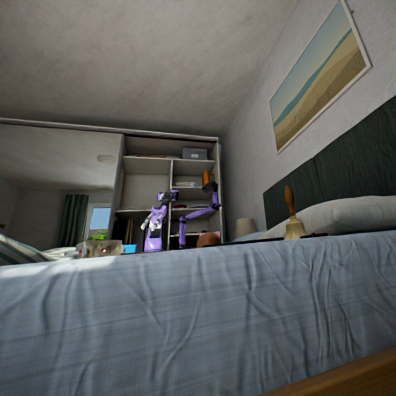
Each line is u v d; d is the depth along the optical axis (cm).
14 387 20.3
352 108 132.4
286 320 30.8
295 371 28.8
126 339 24.2
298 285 33.4
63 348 22.3
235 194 319.6
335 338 32.2
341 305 34.5
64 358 22.1
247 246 35.3
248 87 286.7
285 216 177.1
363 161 112.8
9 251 56.1
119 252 37.4
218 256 31.8
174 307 26.9
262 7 198.0
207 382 25.3
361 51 126.2
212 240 71.3
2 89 246.8
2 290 22.8
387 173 100.3
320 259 36.5
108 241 36.8
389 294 38.3
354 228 58.7
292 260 34.9
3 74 230.0
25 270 24.8
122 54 224.5
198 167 338.1
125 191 320.2
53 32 197.5
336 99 143.2
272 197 199.7
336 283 35.7
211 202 339.1
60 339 22.5
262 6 197.2
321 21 164.3
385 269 40.1
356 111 129.5
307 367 29.5
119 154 274.8
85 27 196.7
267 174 230.0
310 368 29.6
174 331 26.0
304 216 71.3
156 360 24.4
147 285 26.8
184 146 343.1
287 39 209.3
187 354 25.6
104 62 230.5
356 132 118.7
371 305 36.3
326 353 31.0
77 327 23.3
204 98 296.2
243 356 27.4
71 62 226.3
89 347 23.0
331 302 34.1
